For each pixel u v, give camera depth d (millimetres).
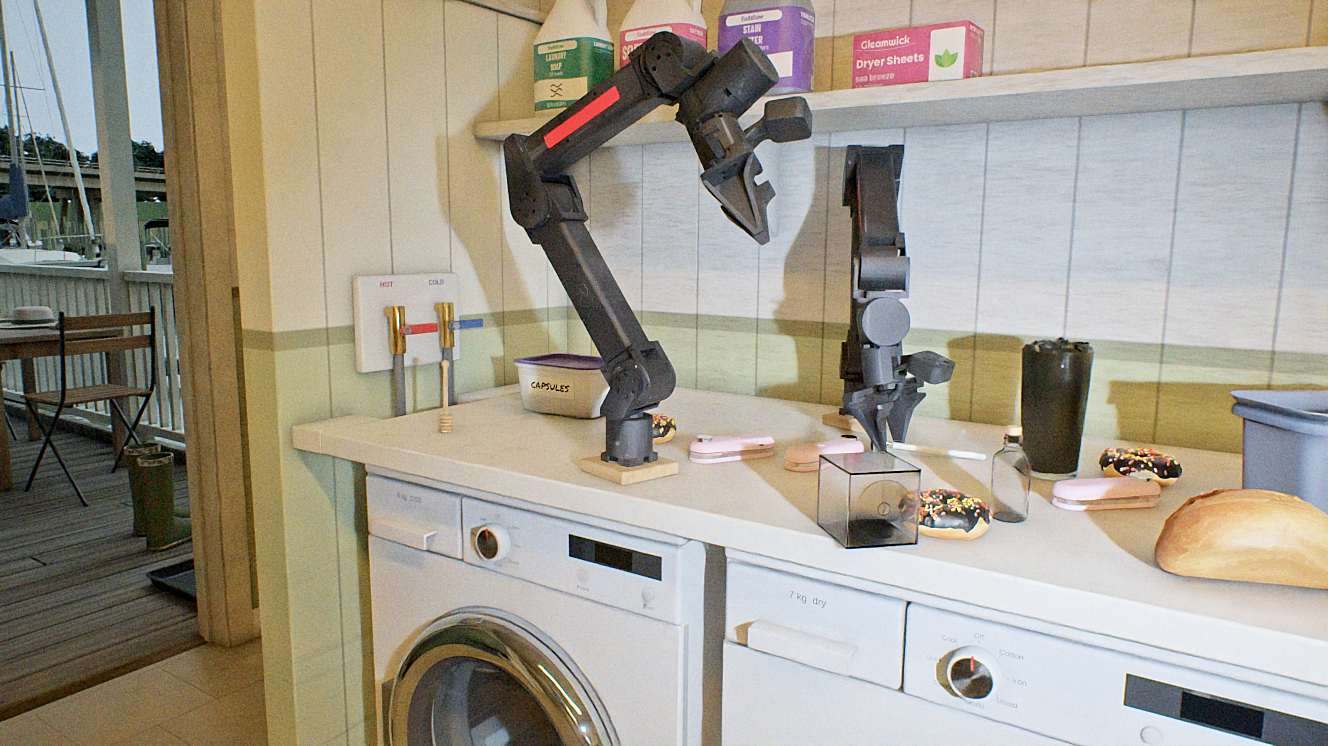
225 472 2532
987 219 1415
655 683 1115
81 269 5027
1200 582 781
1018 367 1415
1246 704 748
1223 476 1136
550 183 1140
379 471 1373
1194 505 788
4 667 2469
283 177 1344
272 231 1337
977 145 1410
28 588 3019
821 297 1591
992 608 805
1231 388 1256
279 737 1485
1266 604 734
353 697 1542
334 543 1480
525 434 1345
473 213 1675
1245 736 751
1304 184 1182
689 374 1771
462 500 1272
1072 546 870
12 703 2282
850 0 1497
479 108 1664
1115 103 1191
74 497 4064
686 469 1149
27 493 4122
